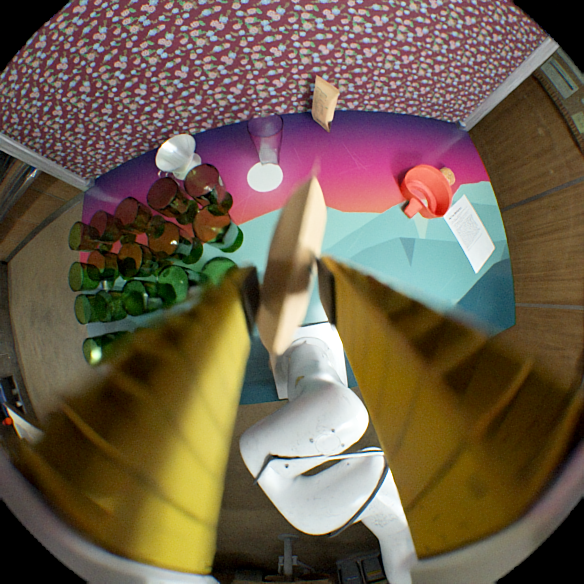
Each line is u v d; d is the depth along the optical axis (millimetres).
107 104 289
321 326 527
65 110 212
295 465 210
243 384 539
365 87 445
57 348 1257
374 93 469
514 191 779
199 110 457
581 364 347
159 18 129
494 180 915
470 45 174
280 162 550
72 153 368
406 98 474
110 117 336
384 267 545
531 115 395
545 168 481
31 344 1254
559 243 530
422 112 532
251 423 1255
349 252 546
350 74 396
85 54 109
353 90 461
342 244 546
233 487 1241
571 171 305
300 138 552
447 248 547
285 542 1136
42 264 1273
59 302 1266
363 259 545
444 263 546
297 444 214
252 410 1257
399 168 551
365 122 554
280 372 524
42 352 1254
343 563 1139
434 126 556
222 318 50
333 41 283
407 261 545
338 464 225
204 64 304
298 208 89
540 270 706
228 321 55
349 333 57
